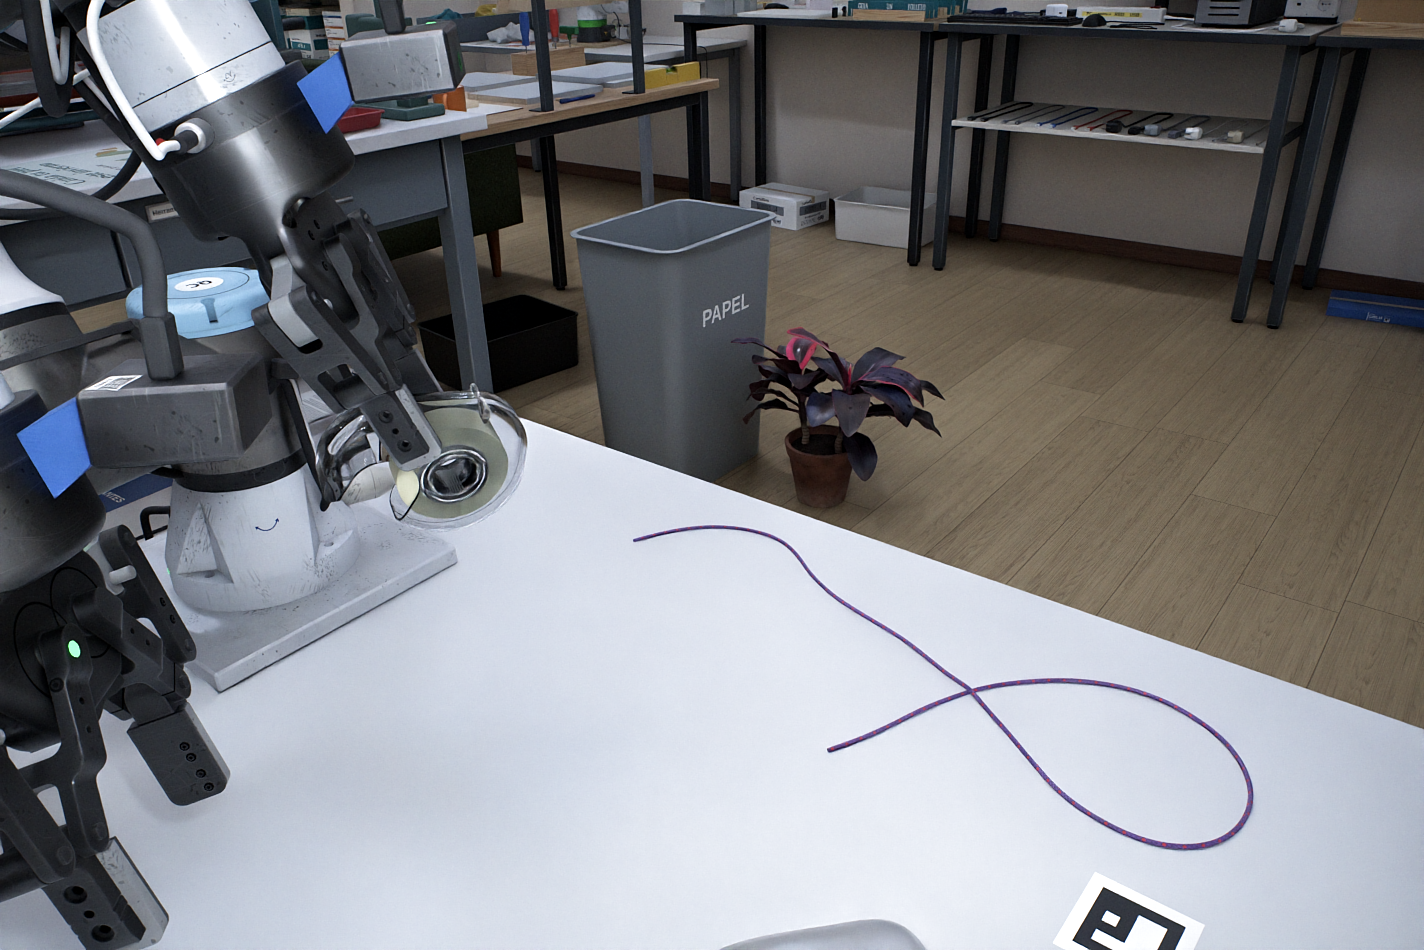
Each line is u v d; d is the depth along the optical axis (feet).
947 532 7.909
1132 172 13.634
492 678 2.189
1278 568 7.363
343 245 1.482
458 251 7.451
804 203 15.698
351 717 2.091
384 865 1.757
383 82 1.380
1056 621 2.316
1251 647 6.584
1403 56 11.465
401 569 2.482
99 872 1.053
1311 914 1.624
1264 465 8.730
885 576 2.491
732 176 17.244
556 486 2.935
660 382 7.969
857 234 15.027
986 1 13.951
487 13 17.618
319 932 1.642
